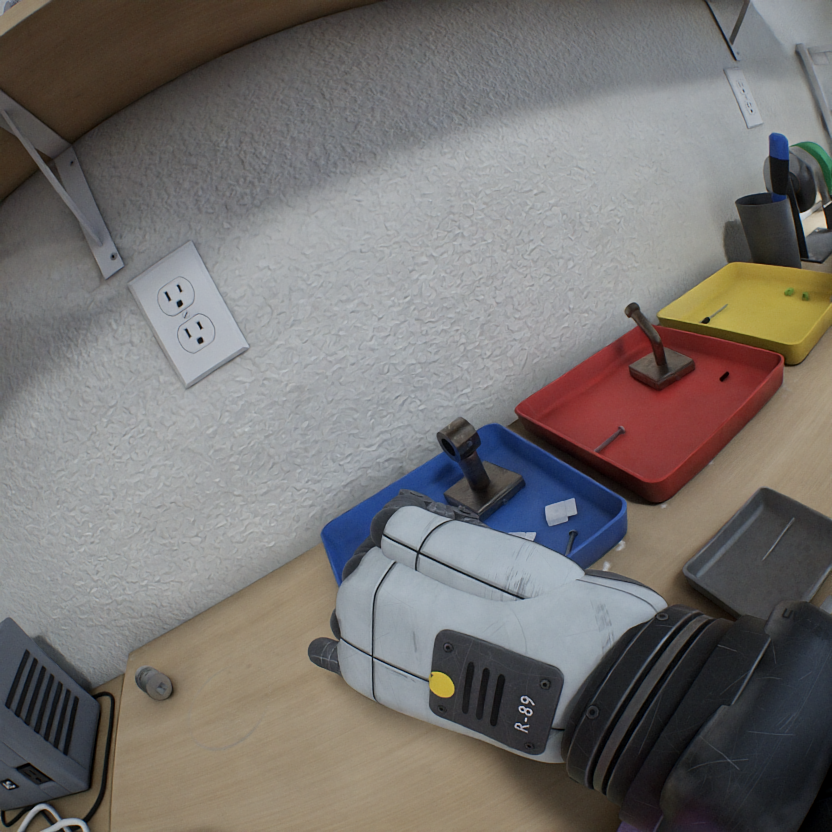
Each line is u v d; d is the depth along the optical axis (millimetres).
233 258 389
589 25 417
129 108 306
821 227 579
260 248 395
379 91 382
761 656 77
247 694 333
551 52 417
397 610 140
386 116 393
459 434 394
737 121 532
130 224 345
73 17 138
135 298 365
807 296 423
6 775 235
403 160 412
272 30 316
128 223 344
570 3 400
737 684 73
